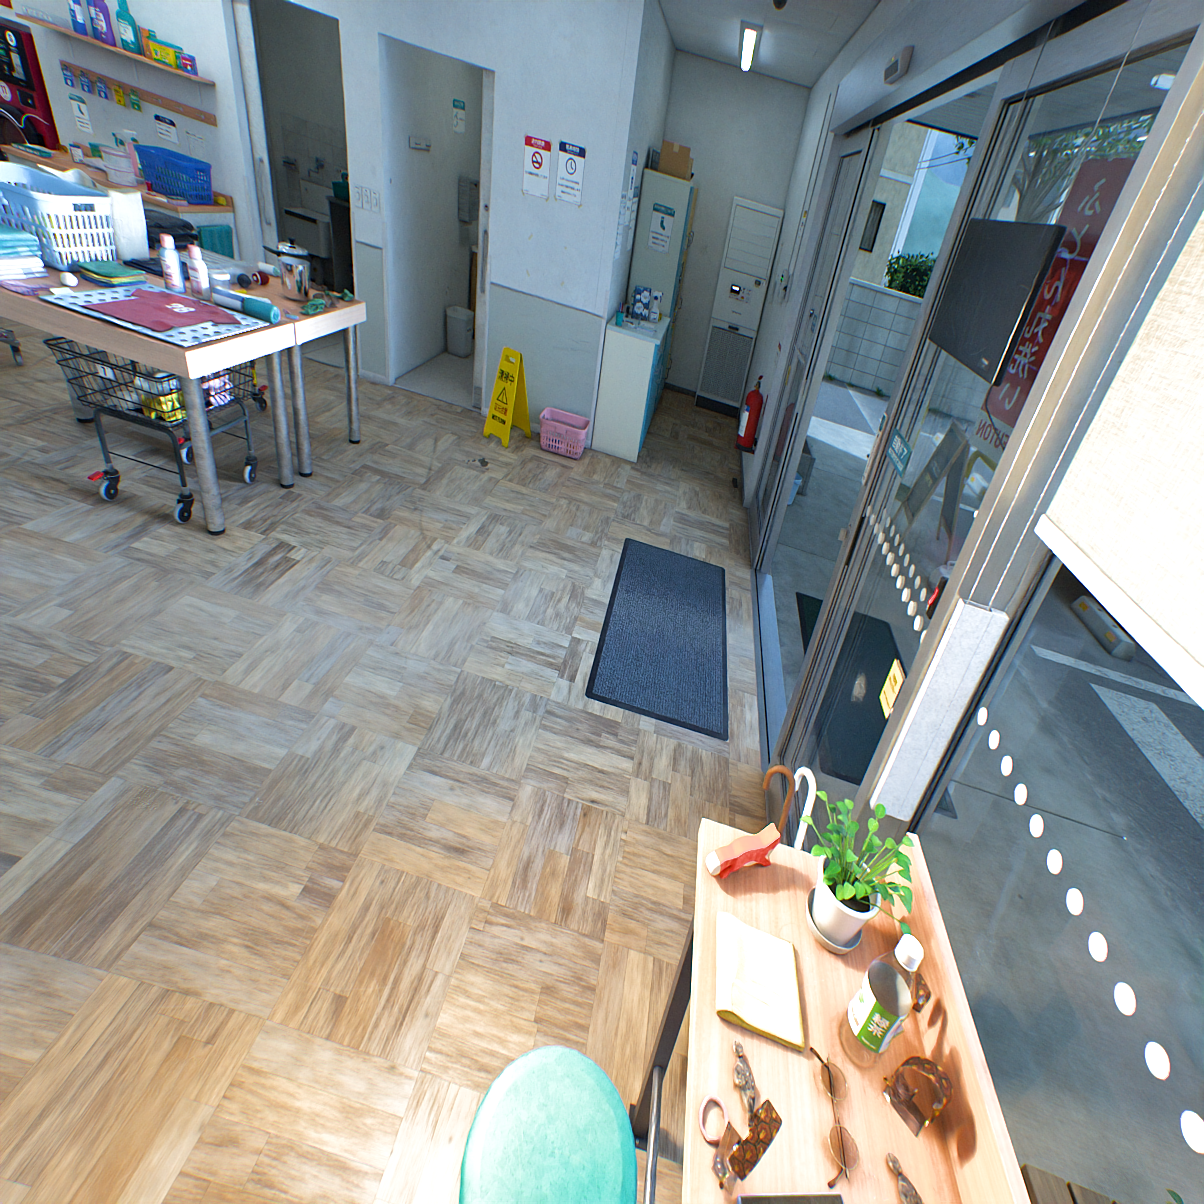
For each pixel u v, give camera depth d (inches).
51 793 76.40
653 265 213.97
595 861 86.01
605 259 178.59
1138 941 98.24
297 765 86.63
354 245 188.25
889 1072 36.01
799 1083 34.39
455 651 112.47
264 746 87.78
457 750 95.23
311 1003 65.21
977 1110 31.96
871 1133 33.39
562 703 108.61
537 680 111.66
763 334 232.08
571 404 198.18
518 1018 68.58
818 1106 33.74
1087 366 39.94
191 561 114.71
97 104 184.35
